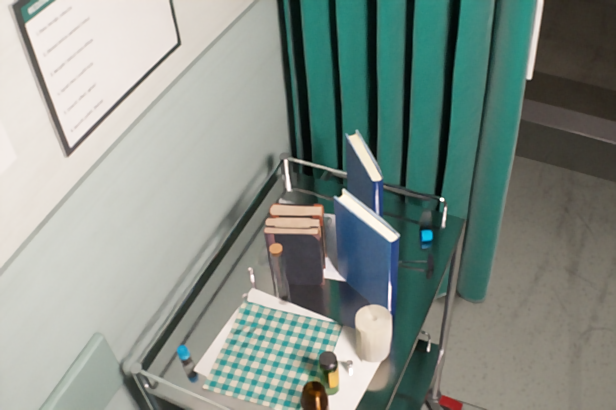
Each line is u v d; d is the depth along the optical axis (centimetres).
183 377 119.3
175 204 131.7
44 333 103.4
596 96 307.1
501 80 131.2
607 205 257.5
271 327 125.7
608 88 311.2
